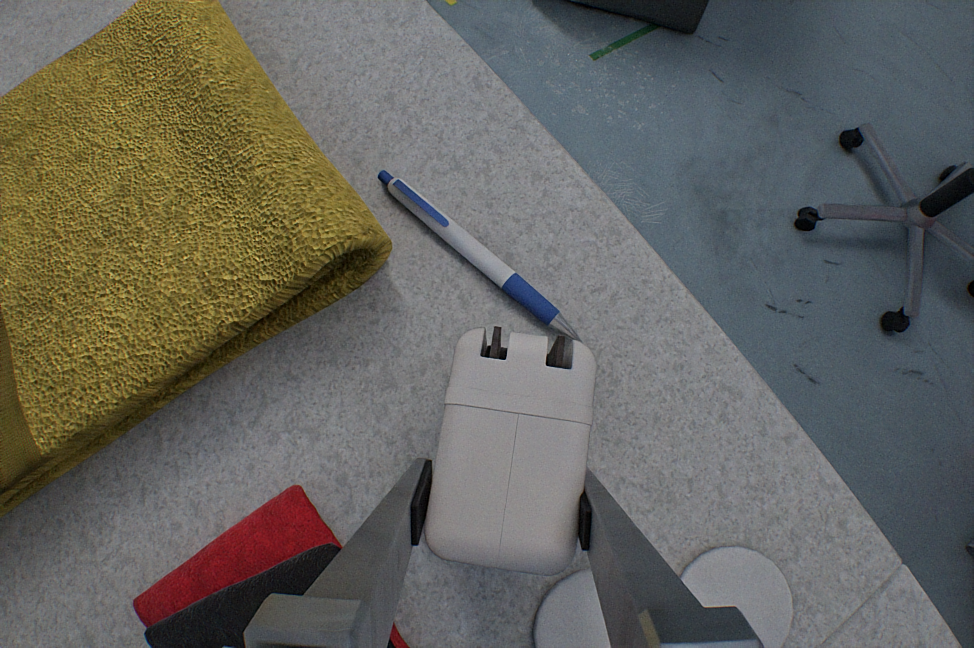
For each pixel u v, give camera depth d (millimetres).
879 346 1157
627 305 261
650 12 1380
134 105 265
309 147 248
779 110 1347
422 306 262
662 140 1321
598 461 240
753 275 1212
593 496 143
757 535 228
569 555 143
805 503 232
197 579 214
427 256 270
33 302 233
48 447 209
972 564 1006
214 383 253
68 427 211
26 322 230
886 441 1094
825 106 1352
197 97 253
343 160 287
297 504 225
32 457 207
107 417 215
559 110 1351
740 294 1199
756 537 228
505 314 260
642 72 1385
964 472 1066
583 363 156
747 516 231
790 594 215
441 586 225
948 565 1009
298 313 254
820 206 1159
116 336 222
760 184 1282
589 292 263
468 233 265
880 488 1065
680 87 1370
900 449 1088
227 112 244
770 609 213
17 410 213
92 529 232
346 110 297
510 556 142
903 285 1200
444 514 144
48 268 238
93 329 225
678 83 1373
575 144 1320
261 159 236
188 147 254
